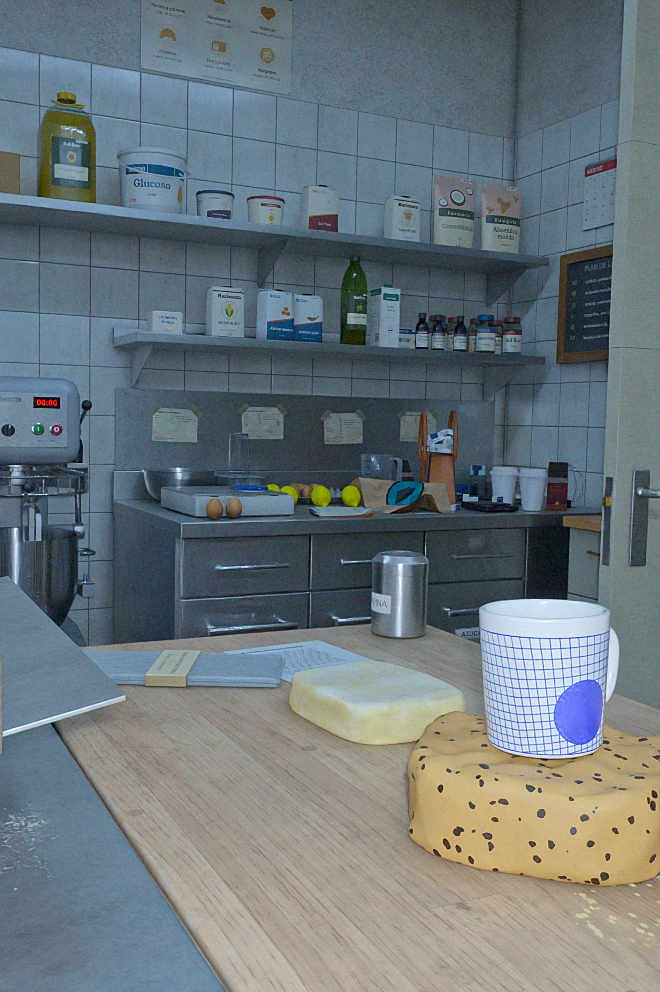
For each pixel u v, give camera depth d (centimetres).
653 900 54.4
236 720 85.2
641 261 196.8
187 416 316.2
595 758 60.6
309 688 85.1
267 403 328.2
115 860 57.8
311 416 335.7
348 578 270.8
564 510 305.9
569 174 337.1
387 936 50.0
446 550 284.3
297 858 58.6
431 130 348.3
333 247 315.5
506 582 294.6
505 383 354.0
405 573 118.1
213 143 313.7
